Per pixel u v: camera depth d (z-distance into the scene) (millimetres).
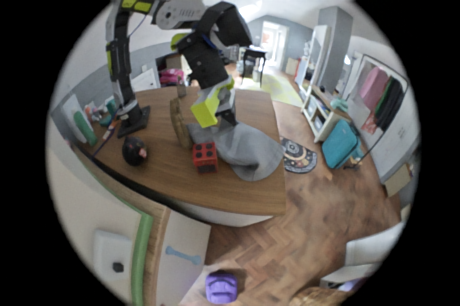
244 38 111
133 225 102
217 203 213
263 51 1731
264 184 243
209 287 362
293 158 1198
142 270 70
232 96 210
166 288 93
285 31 2767
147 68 998
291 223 777
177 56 1598
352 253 348
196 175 248
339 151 923
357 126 1802
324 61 1265
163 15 71
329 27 714
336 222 709
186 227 268
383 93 375
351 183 976
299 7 961
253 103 449
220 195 224
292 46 3052
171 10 67
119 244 53
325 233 662
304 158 1204
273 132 348
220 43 119
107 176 169
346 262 338
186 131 259
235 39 113
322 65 1356
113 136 305
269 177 254
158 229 134
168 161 264
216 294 316
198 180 241
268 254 619
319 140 1432
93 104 430
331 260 447
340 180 1018
